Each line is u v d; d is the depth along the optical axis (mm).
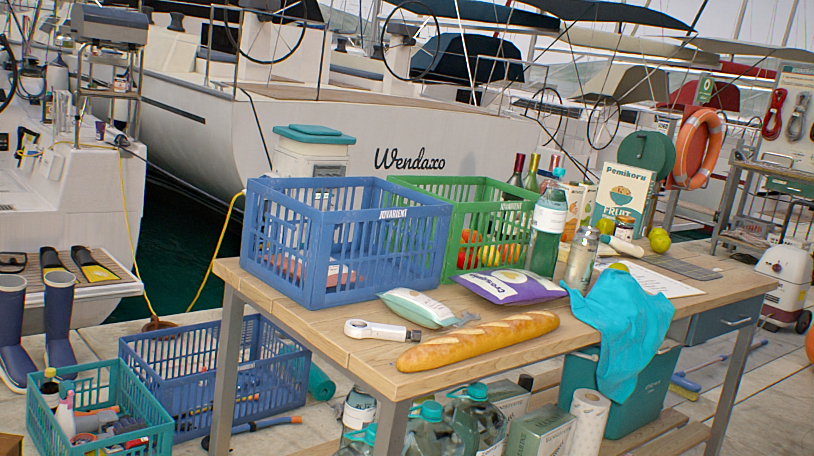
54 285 2631
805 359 4145
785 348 4266
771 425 3211
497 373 1443
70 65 7347
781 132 6378
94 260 4596
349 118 5886
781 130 6377
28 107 5642
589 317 1689
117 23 4655
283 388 2629
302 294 1482
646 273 2175
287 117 5481
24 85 5703
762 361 3987
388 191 1850
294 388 2668
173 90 5794
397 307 1499
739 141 6827
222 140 5317
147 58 6863
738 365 2424
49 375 2267
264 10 6548
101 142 5017
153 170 7840
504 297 1615
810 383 3790
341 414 2671
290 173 3150
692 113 5728
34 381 2302
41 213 4663
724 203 6394
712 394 3446
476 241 1802
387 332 1375
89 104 5878
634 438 2379
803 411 3418
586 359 2366
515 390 2146
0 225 4519
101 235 4971
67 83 7403
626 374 1720
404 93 8028
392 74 7706
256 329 2939
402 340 1381
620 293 1760
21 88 5674
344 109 5825
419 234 1639
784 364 4010
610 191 2689
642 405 2401
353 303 1549
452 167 6898
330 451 2024
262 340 2938
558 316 1591
